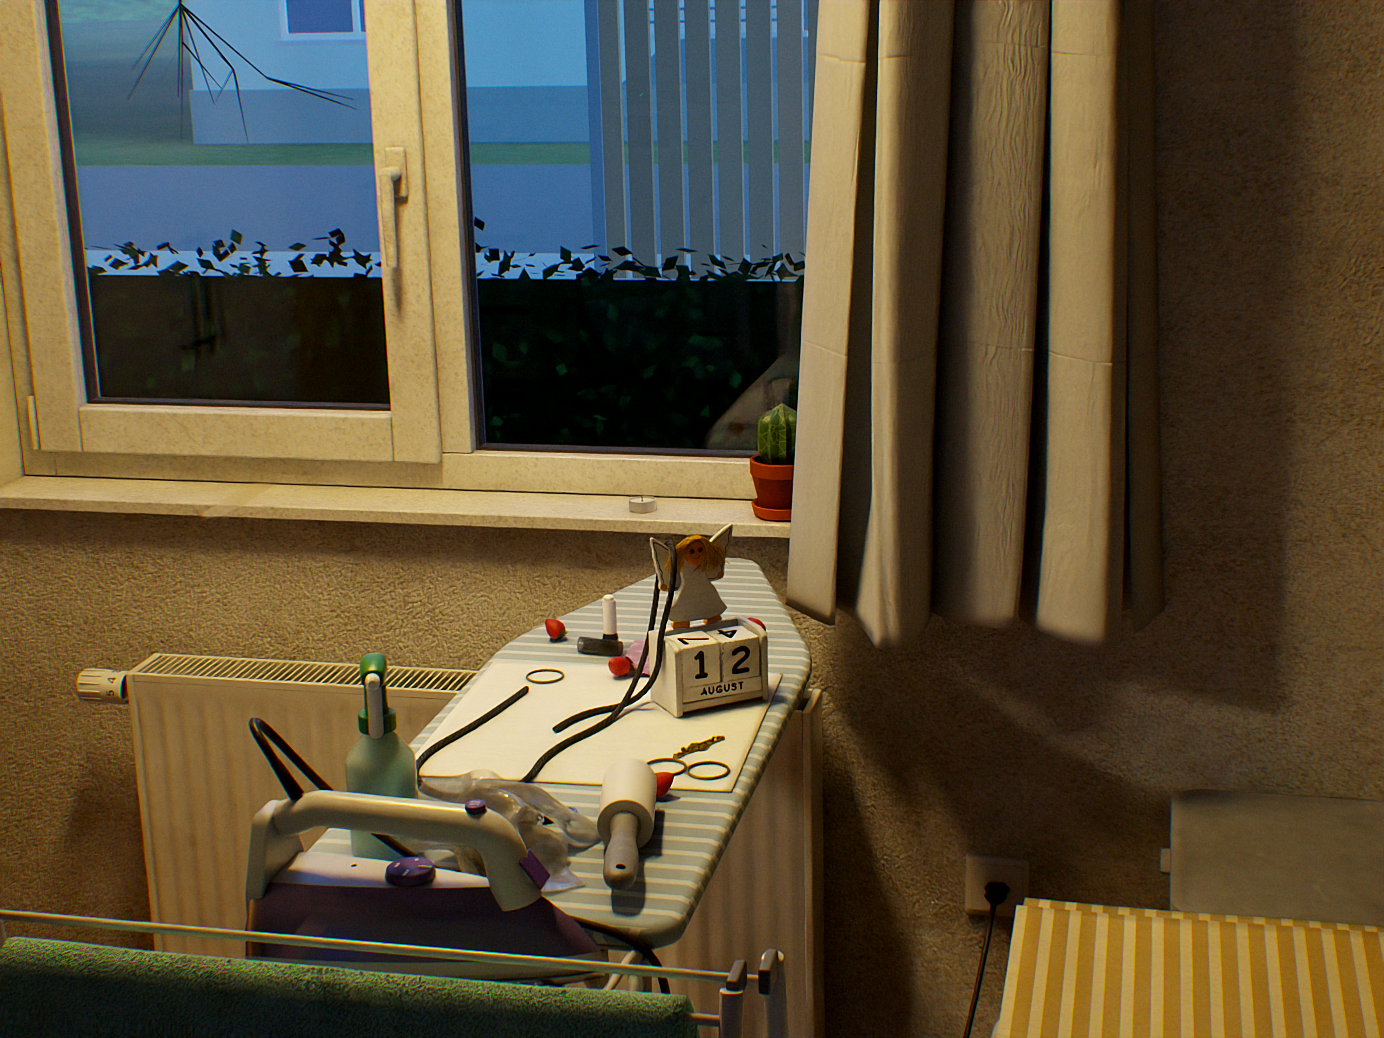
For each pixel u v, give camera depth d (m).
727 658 2.210
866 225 2.615
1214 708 2.740
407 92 2.839
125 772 3.154
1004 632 2.778
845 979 2.970
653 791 1.928
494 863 1.661
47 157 2.988
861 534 2.694
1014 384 2.550
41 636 3.124
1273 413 2.620
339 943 1.390
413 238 2.894
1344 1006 2.088
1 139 3.019
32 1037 1.371
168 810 3.013
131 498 3.006
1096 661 2.759
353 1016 1.318
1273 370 2.606
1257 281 2.581
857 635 2.826
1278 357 2.600
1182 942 2.224
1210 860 2.526
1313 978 2.143
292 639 3.027
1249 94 2.525
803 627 2.841
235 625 3.043
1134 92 2.430
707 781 2.031
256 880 1.690
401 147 2.856
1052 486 2.585
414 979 1.321
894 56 2.412
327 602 2.998
